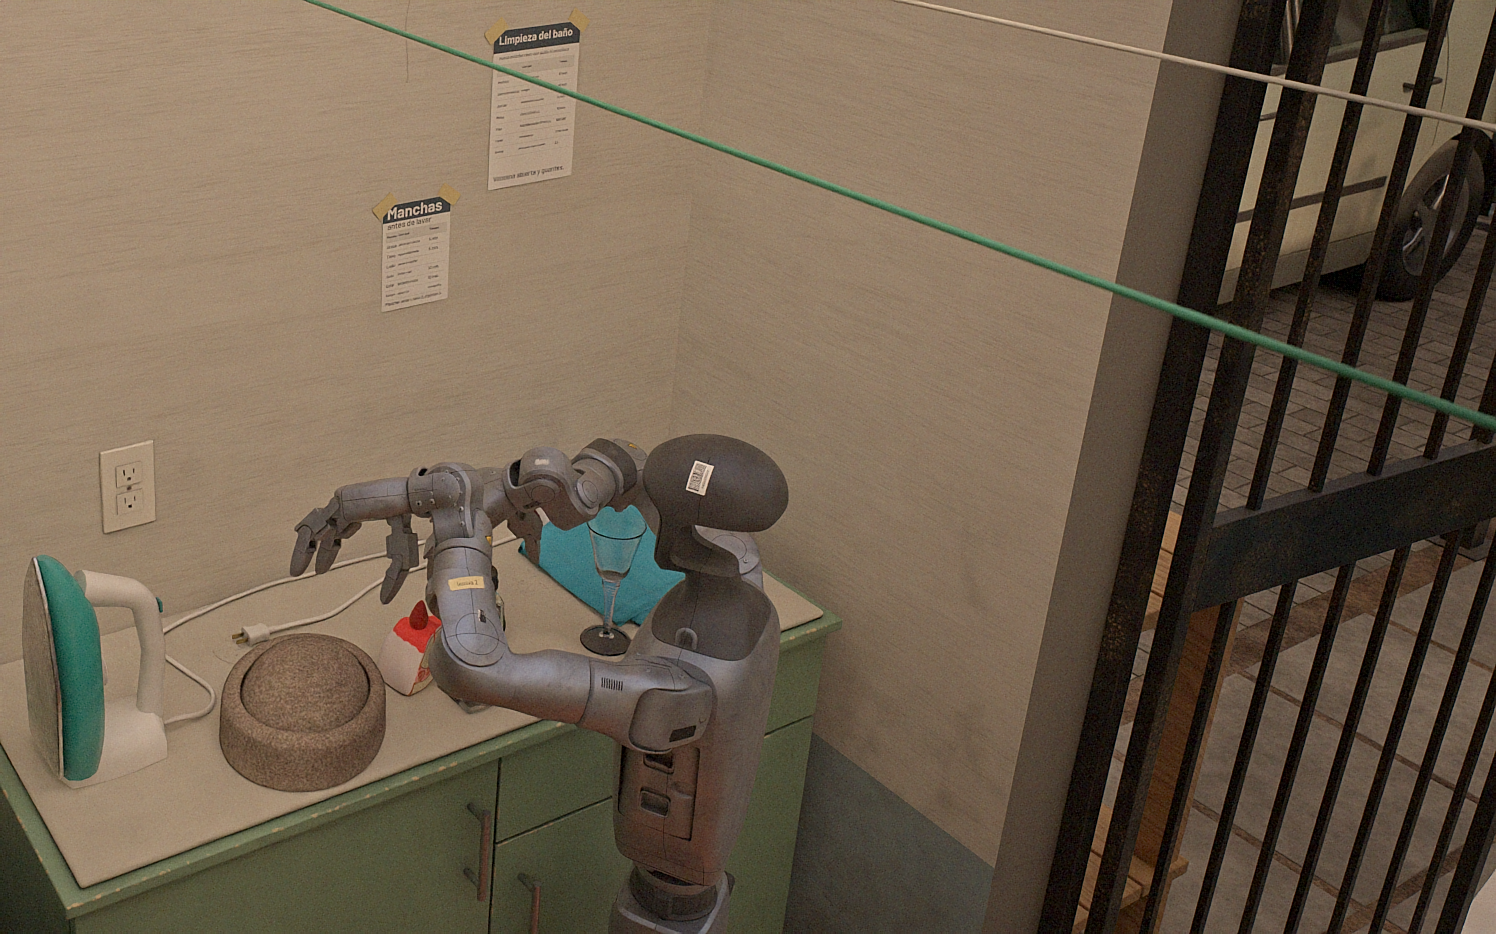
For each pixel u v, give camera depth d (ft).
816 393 6.850
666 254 7.400
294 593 6.770
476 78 6.529
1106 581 6.101
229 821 5.412
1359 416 14.976
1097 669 6.254
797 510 7.073
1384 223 5.795
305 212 6.322
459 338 6.935
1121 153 5.377
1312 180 15.804
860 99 6.363
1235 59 5.366
